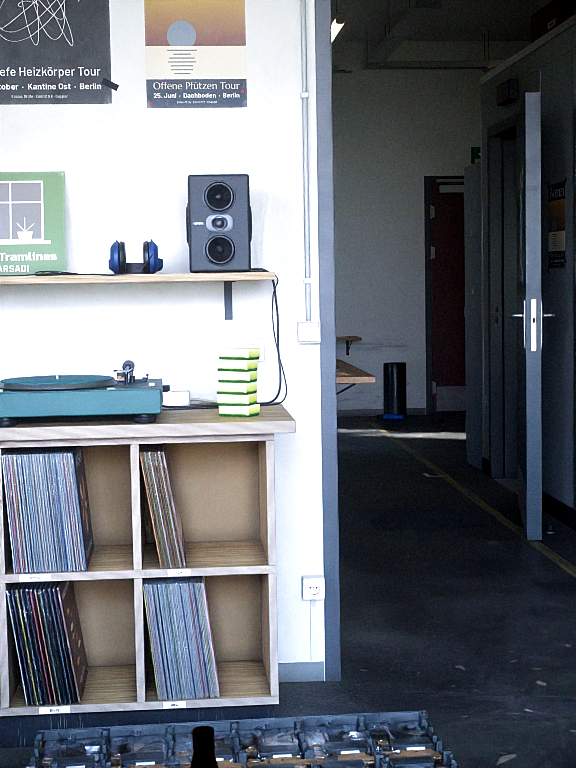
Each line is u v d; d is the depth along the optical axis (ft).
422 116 38.791
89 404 11.353
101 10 12.873
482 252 27.236
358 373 15.601
